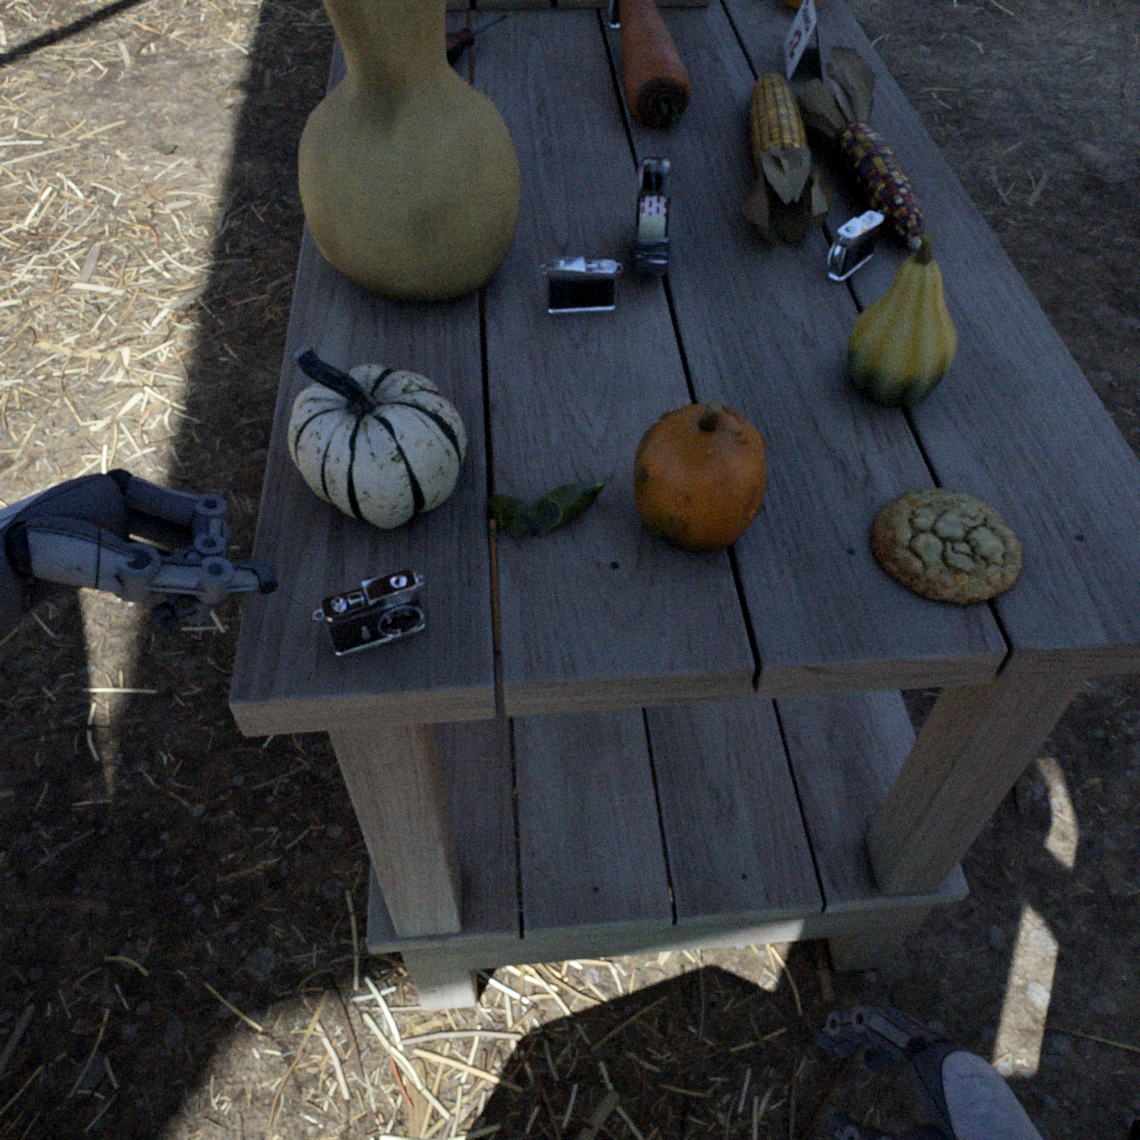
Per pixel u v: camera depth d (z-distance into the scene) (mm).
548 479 650
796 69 1048
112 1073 1057
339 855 1217
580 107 981
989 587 588
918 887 966
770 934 1010
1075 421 698
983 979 1139
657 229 774
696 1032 1096
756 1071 1072
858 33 1111
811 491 648
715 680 564
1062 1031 1105
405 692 544
